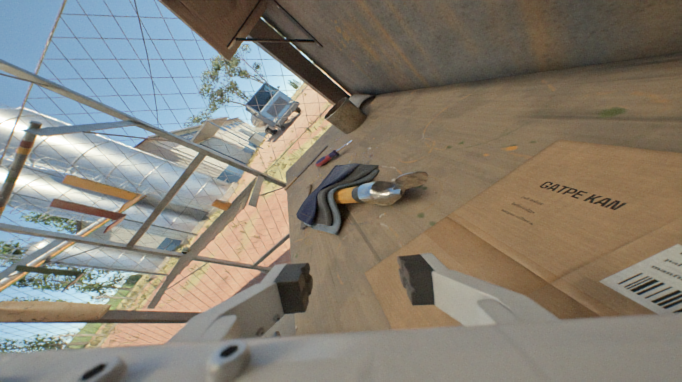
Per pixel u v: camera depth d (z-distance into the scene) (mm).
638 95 174
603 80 202
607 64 209
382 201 286
